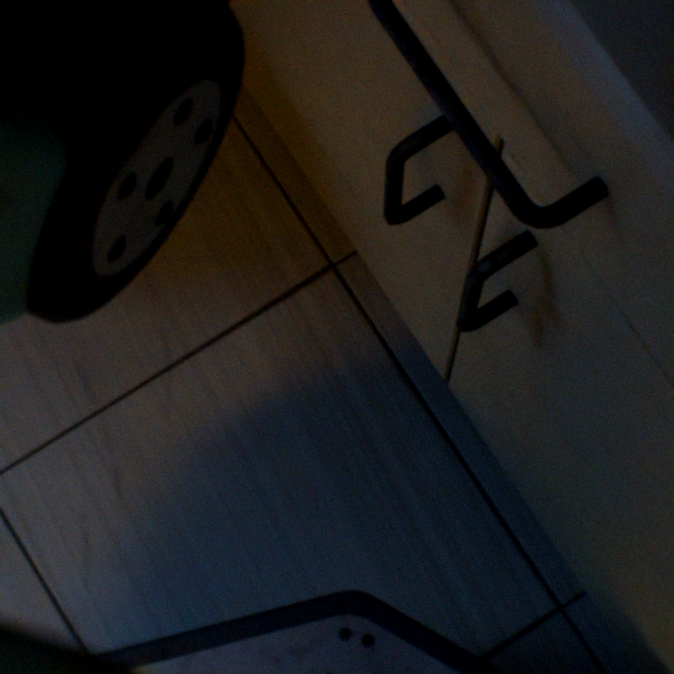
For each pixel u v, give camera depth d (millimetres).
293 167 1577
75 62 463
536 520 1509
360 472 1519
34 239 462
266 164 1580
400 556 1503
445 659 1223
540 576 1501
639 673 1481
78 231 474
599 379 1008
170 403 1533
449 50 904
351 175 1328
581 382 1050
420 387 1534
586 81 746
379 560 1503
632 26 686
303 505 1513
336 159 1345
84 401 1533
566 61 754
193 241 1563
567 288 959
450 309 1278
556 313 1011
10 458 1523
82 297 505
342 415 1529
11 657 118
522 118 858
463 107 812
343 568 1502
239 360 1540
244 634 1228
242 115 1588
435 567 1501
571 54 710
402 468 1519
